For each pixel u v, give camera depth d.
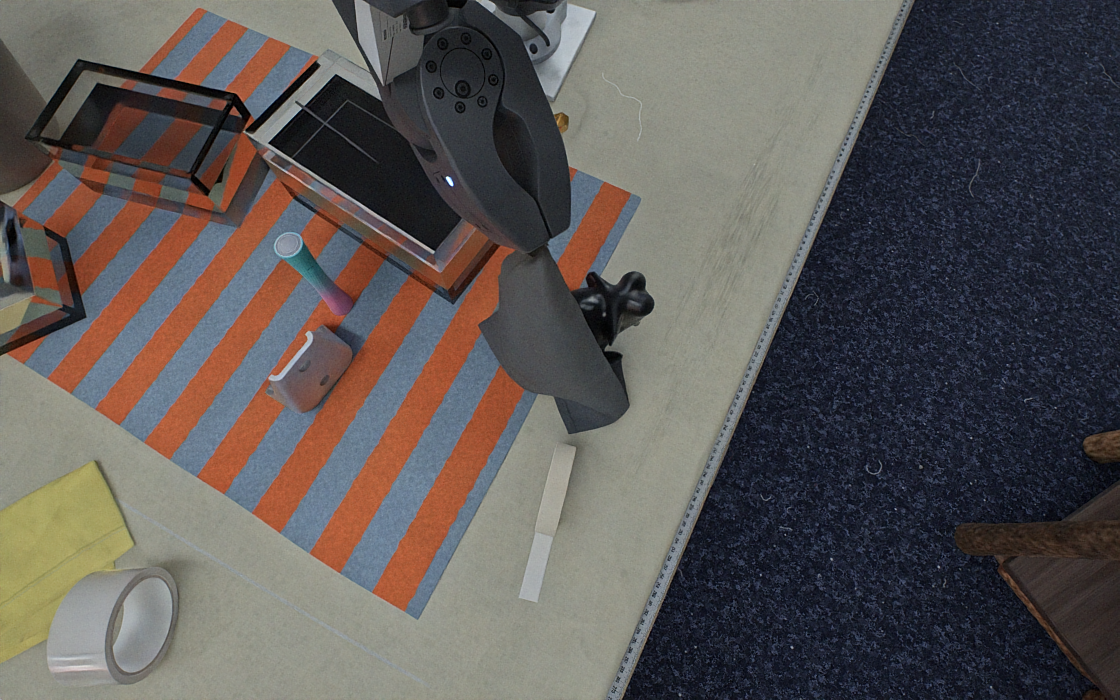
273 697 0.523
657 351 0.621
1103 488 1.344
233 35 0.786
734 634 1.266
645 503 0.569
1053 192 1.608
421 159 0.348
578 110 0.731
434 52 0.272
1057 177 1.623
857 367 1.458
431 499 0.573
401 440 0.594
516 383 0.611
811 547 1.321
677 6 0.784
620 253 0.662
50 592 0.551
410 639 0.535
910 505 1.344
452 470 0.582
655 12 0.782
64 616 0.466
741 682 1.236
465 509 0.569
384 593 0.546
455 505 0.571
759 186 0.686
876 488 1.359
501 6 0.689
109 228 0.690
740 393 0.660
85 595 0.477
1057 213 1.585
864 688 1.225
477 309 0.640
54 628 0.462
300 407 0.575
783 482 1.370
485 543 0.561
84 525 0.570
